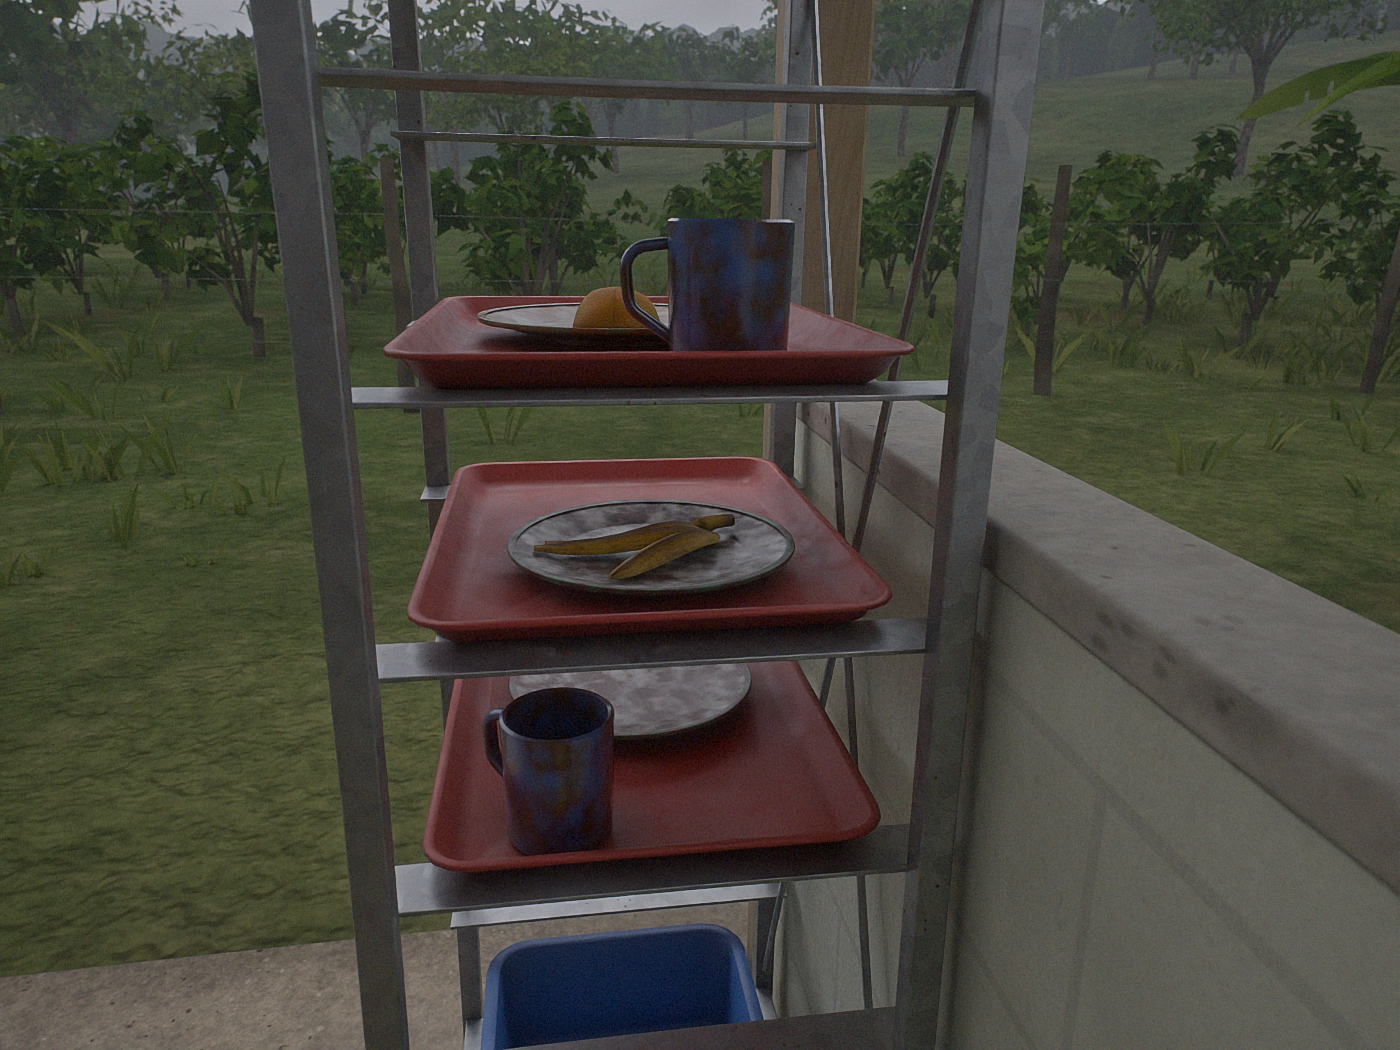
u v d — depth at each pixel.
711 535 0.790
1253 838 0.401
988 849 0.647
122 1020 1.379
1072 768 0.537
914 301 0.679
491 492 0.986
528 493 0.984
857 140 1.096
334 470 0.531
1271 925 0.393
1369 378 6.676
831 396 0.585
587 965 1.173
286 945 1.514
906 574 0.779
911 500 0.752
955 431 0.583
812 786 0.787
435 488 1.009
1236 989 0.415
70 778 2.008
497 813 0.747
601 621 0.624
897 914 0.830
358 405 0.546
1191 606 0.483
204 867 1.738
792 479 1.061
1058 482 0.709
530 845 0.690
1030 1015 0.599
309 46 0.477
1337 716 0.378
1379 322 6.616
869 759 0.889
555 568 0.738
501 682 0.956
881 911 0.872
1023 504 0.653
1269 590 0.505
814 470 1.043
